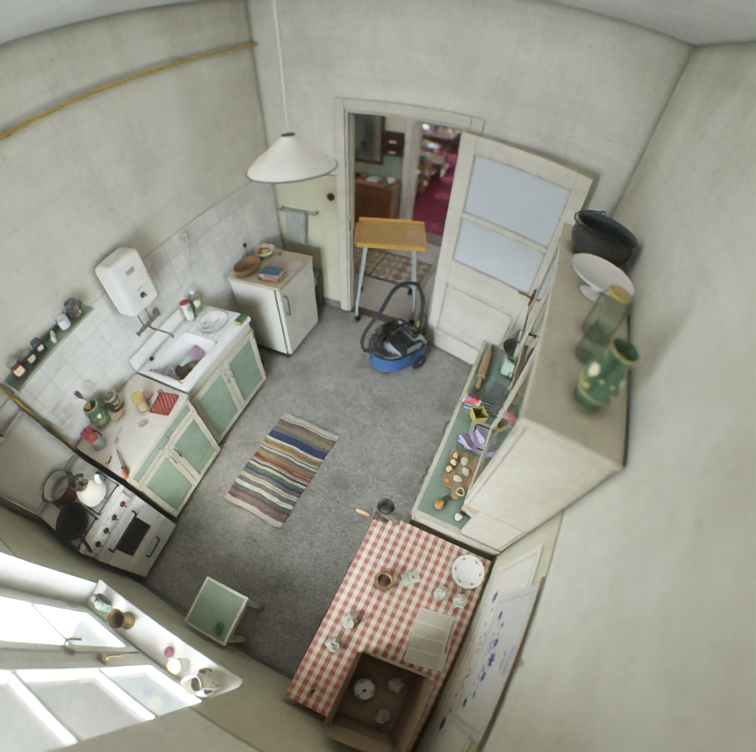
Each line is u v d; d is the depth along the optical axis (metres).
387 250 4.243
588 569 0.883
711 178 0.621
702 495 0.525
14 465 1.655
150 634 1.604
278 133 2.135
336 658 1.714
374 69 1.499
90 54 0.862
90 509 1.962
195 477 2.779
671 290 0.828
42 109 0.874
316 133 2.058
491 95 1.413
